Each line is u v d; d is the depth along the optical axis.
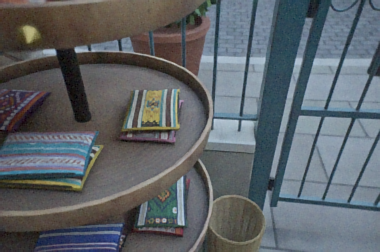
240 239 1.382
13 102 0.667
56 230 0.707
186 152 0.578
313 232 1.428
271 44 0.980
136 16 0.346
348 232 1.433
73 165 0.494
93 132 0.560
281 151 1.264
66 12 0.308
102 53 0.851
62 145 0.524
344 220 1.481
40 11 0.301
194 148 0.538
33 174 0.487
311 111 1.135
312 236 1.412
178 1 0.382
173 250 0.713
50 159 0.499
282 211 1.513
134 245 0.724
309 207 1.533
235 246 1.110
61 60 0.572
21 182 0.505
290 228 1.441
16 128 0.615
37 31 0.287
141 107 0.612
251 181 1.335
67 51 0.563
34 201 0.494
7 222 0.447
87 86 0.768
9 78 0.783
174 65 0.790
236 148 1.191
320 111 1.132
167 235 0.742
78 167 0.493
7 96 0.685
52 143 0.528
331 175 1.314
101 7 0.319
